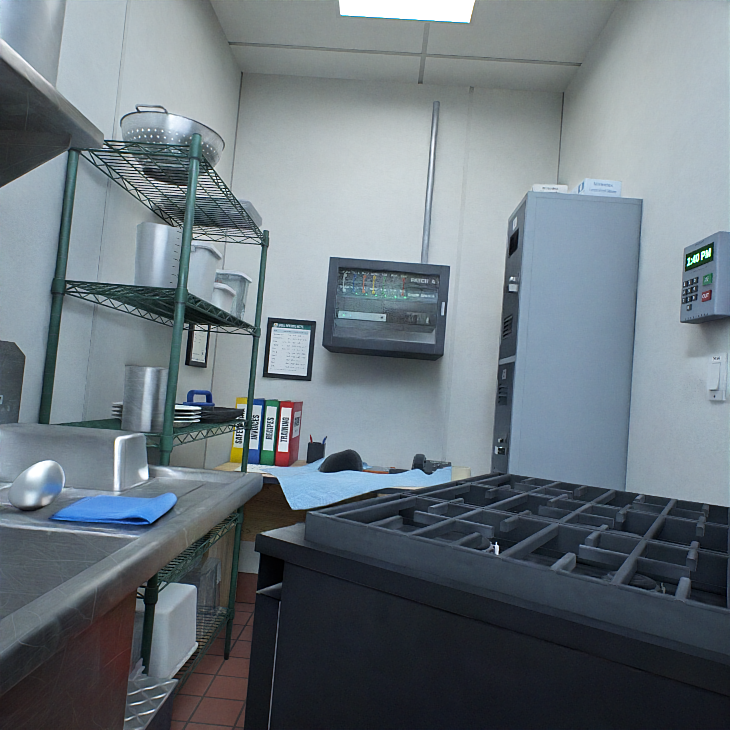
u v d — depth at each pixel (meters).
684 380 1.532
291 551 0.711
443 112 2.955
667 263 1.681
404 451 2.867
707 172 1.502
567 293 1.875
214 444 2.900
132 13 1.789
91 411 1.735
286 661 0.700
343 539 0.698
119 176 1.790
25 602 0.776
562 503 1.000
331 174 2.956
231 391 2.912
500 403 2.063
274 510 2.829
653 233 1.788
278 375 2.889
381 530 0.671
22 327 1.376
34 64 0.917
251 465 2.520
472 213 2.921
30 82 0.884
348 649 0.654
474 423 2.863
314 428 2.888
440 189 2.933
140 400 1.468
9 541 0.781
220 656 2.282
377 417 2.881
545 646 0.537
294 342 2.900
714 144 1.479
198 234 2.548
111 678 0.703
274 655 0.721
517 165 2.927
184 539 0.773
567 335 1.867
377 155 2.954
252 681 0.737
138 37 1.841
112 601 0.569
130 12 1.776
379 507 0.811
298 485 2.253
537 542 0.698
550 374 1.862
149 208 1.969
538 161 2.925
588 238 1.882
